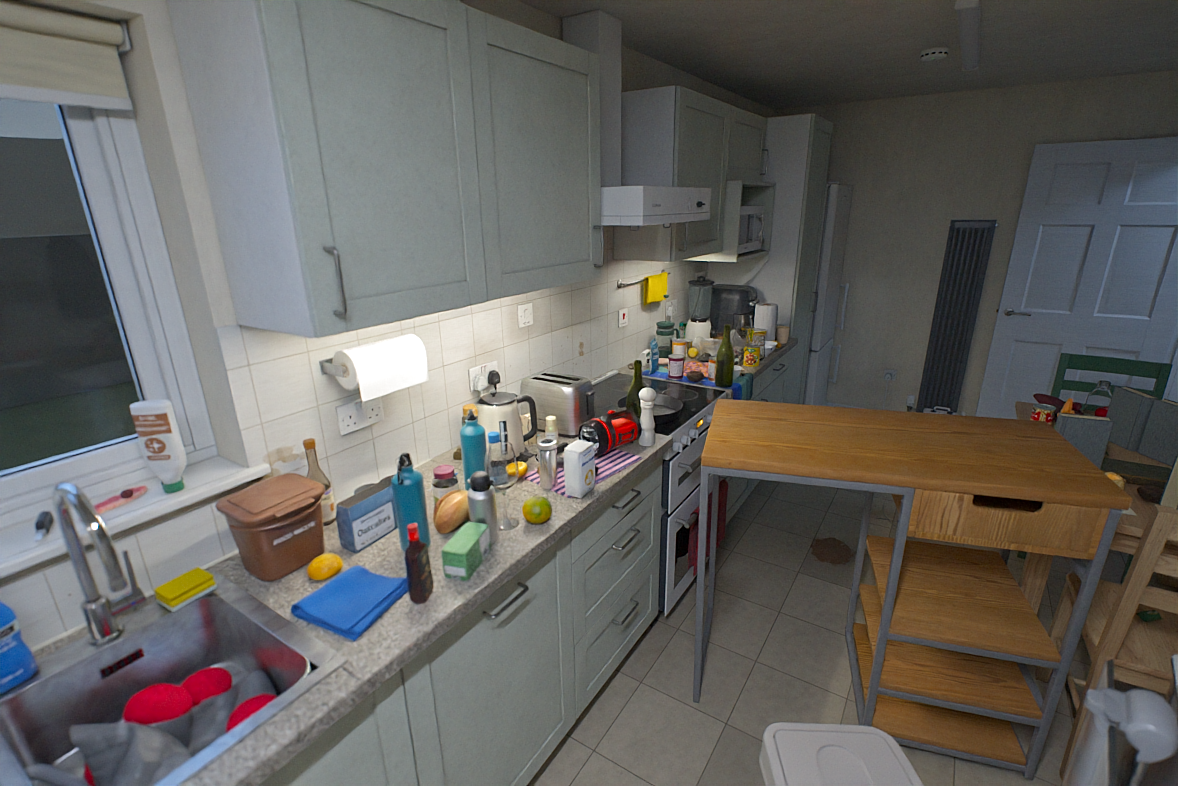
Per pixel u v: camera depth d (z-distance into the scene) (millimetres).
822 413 1949
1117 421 2257
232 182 1150
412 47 1215
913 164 3875
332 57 1074
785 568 2746
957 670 1798
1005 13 2103
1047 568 1870
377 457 1700
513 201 1571
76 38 1080
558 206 1745
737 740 1874
